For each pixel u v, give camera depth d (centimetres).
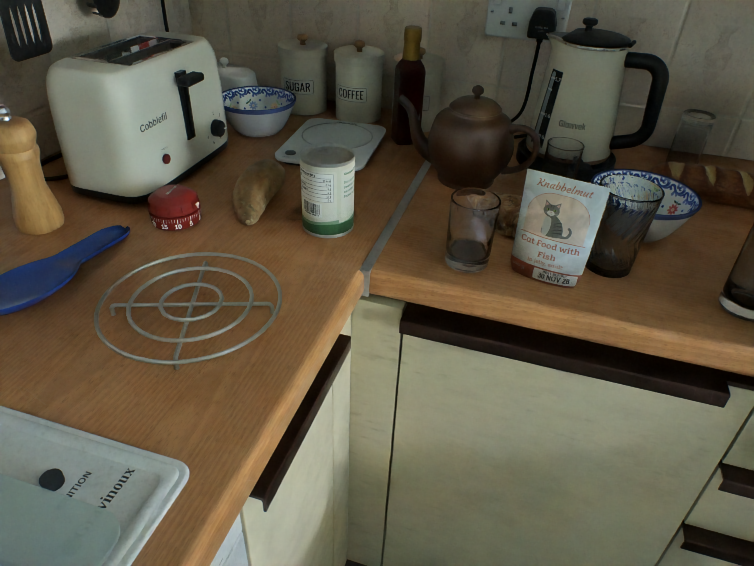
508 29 105.2
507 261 75.9
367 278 73.2
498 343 72.8
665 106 107.6
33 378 55.2
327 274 71.7
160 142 82.4
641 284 72.8
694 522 83.4
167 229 77.8
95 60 77.7
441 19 110.8
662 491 81.9
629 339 66.7
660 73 87.8
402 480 98.6
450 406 85.2
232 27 124.2
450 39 112.4
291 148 99.0
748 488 73.6
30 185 73.4
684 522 84.2
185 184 90.5
